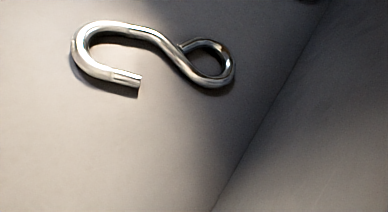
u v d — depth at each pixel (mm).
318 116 102
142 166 116
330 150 79
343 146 75
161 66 144
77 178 103
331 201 63
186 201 119
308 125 103
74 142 108
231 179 129
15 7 120
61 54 121
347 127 80
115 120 119
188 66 141
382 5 137
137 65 137
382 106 74
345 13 190
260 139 138
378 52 101
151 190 114
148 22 153
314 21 249
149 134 124
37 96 108
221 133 144
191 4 178
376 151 63
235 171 133
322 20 242
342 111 90
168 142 127
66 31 127
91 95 119
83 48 118
